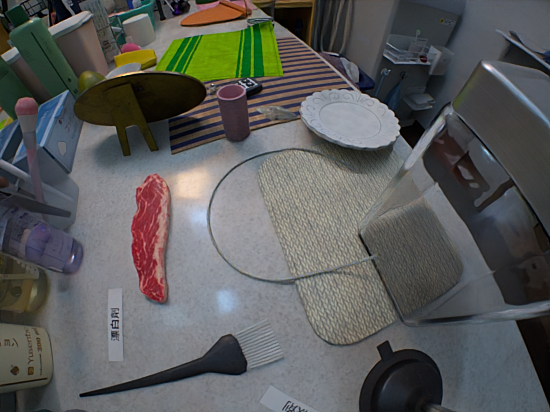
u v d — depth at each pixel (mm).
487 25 644
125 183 237
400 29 759
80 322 160
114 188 234
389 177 240
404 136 1386
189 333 166
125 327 164
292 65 359
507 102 51
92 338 155
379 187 233
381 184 235
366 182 236
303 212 217
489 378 136
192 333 167
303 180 235
